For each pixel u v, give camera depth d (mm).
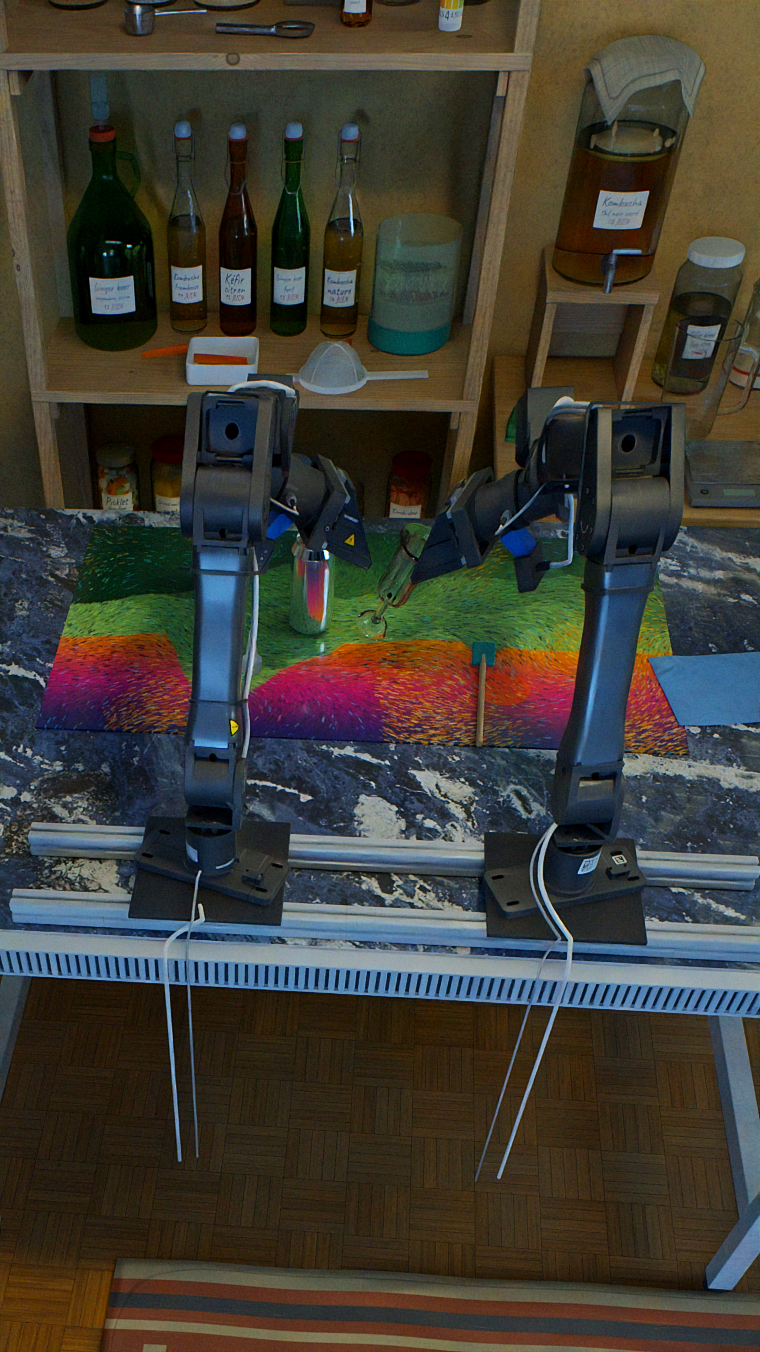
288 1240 2091
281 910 1379
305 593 1667
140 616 1764
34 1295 2045
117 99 1953
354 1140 2203
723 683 1644
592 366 2164
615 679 1204
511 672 1668
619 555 1138
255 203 2051
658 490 1103
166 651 1715
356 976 1399
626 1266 2047
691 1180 2138
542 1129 2206
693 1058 2287
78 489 2492
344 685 1662
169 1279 2047
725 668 1662
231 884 1390
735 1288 2019
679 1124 2205
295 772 1568
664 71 1714
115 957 1412
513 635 1715
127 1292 2035
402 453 2308
